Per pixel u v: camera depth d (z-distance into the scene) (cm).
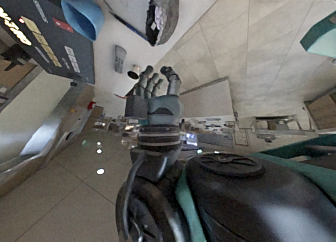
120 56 33.5
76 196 90.4
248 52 84.2
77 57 35.1
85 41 28.4
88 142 341.8
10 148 104.4
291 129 415.2
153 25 14.8
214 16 62.2
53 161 157.5
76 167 146.8
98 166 159.7
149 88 13.9
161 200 5.3
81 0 17.9
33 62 45.8
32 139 108.5
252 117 298.1
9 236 55.1
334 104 110.8
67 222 66.5
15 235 55.9
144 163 7.0
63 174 123.9
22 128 111.8
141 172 6.9
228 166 5.6
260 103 187.5
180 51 91.8
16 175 85.7
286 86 124.9
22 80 48.2
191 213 5.1
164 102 8.4
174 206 5.2
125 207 5.1
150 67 11.9
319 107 127.2
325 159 5.8
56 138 140.3
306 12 55.2
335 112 111.2
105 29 25.6
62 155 188.5
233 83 132.7
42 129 114.9
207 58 96.1
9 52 33.0
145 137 8.0
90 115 397.5
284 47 76.2
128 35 26.5
